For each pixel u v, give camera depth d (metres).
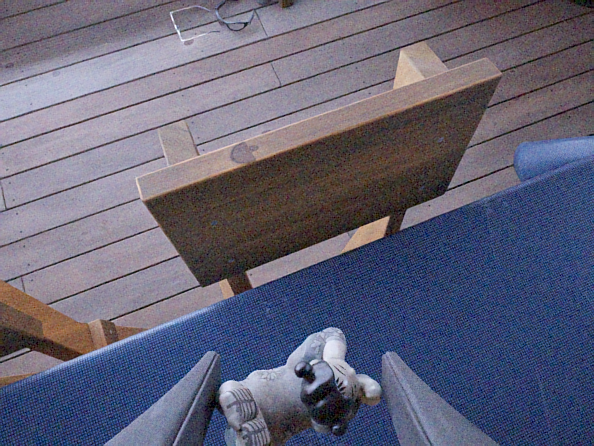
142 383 0.423
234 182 0.404
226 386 0.124
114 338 0.809
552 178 0.500
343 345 0.143
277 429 0.129
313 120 0.410
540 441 0.417
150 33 1.491
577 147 0.660
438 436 0.094
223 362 0.431
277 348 0.437
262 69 1.457
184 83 1.433
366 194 0.527
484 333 0.447
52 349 0.650
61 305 1.204
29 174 1.321
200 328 0.439
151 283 1.228
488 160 1.372
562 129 1.413
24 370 1.150
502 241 0.476
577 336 0.448
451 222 0.480
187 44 1.481
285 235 0.536
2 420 0.410
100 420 0.413
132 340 0.435
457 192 1.335
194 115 1.404
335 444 0.412
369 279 0.459
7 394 0.416
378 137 0.433
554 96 1.451
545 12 1.559
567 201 0.492
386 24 1.533
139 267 1.242
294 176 0.434
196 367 0.129
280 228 0.516
